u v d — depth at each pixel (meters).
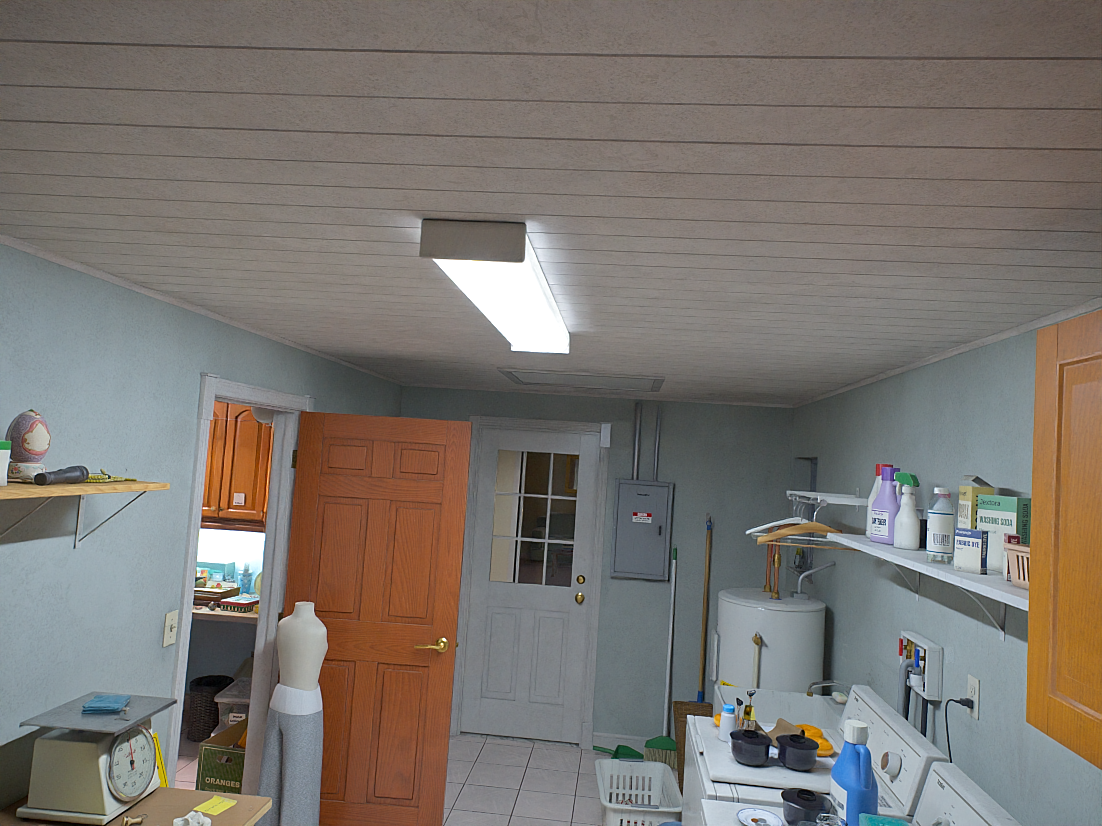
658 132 1.043
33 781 1.932
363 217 1.514
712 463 4.971
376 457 3.553
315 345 3.529
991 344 2.302
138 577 2.468
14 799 2.024
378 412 4.722
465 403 5.141
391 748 3.477
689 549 4.951
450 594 3.504
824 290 1.861
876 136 1.015
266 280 2.174
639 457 5.015
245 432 4.927
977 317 2.053
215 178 1.348
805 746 2.336
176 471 2.637
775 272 1.723
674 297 2.040
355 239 1.679
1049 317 1.974
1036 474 1.406
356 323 2.821
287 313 2.702
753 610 3.601
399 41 0.855
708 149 1.086
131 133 1.173
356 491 3.547
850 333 2.388
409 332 2.949
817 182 1.183
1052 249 1.442
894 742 2.357
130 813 1.990
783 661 3.546
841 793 1.992
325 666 3.511
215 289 2.355
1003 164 1.078
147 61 0.944
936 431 2.664
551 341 2.457
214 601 4.693
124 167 1.326
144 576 2.499
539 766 4.592
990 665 2.196
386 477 3.546
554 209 1.388
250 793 3.534
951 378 2.569
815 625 3.606
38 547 2.042
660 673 4.921
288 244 1.760
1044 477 1.380
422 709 3.490
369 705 3.489
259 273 2.087
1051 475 1.358
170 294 2.491
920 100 0.913
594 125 1.034
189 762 4.353
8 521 1.939
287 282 2.179
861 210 1.294
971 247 1.461
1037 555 1.388
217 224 1.637
